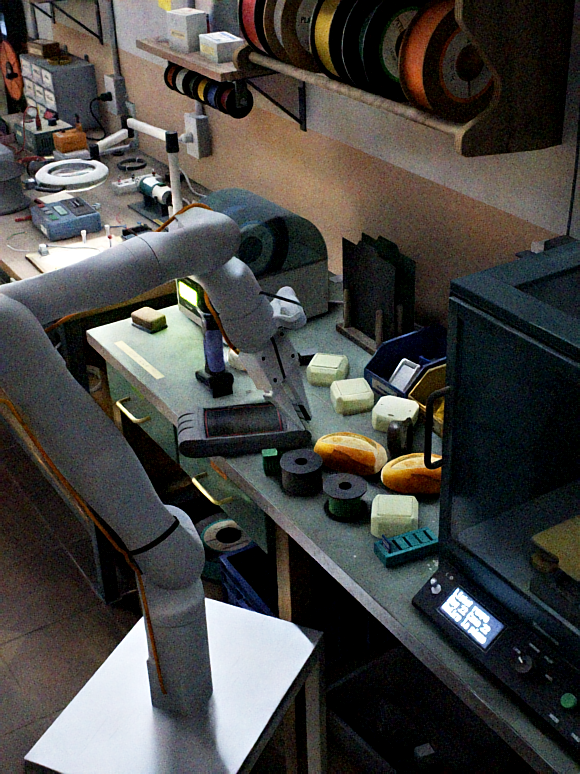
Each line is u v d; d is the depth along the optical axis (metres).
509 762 2.037
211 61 2.449
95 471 1.380
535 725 1.364
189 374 2.181
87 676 2.598
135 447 2.498
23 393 1.292
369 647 2.303
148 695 1.683
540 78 1.763
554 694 1.354
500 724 1.379
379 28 1.872
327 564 1.676
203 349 2.272
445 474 1.467
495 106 1.737
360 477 1.767
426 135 2.161
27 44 3.629
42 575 2.930
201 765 1.562
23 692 2.560
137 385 2.186
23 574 2.936
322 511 1.768
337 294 2.487
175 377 2.172
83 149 3.265
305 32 2.107
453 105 1.816
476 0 1.629
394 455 1.904
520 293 1.311
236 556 2.335
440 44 1.749
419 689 2.179
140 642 1.786
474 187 2.082
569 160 1.849
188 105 3.026
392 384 2.095
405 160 2.245
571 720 1.324
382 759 1.914
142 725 1.631
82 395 1.349
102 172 2.350
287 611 1.948
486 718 1.404
